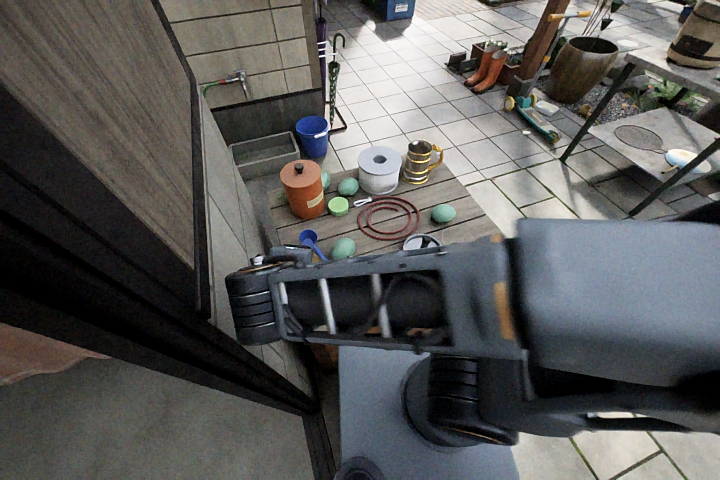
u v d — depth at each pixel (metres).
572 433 0.256
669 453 1.034
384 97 2.577
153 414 1.145
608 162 1.988
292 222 0.903
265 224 1.722
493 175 1.932
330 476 1.015
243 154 2.072
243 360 0.402
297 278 0.216
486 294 0.138
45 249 0.152
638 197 1.781
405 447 0.481
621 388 0.165
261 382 0.521
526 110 2.280
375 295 0.183
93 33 0.259
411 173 0.970
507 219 1.702
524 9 3.873
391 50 3.180
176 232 0.306
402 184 0.994
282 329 0.235
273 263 0.273
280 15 1.541
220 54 1.583
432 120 2.341
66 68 0.205
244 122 1.926
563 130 2.215
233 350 0.374
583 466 1.018
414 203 0.939
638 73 2.482
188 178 0.398
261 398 0.624
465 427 0.318
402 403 0.518
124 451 1.076
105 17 0.293
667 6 3.812
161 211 0.286
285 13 1.542
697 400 0.122
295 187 0.787
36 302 0.171
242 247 0.612
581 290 0.120
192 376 0.378
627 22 3.507
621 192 1.809
